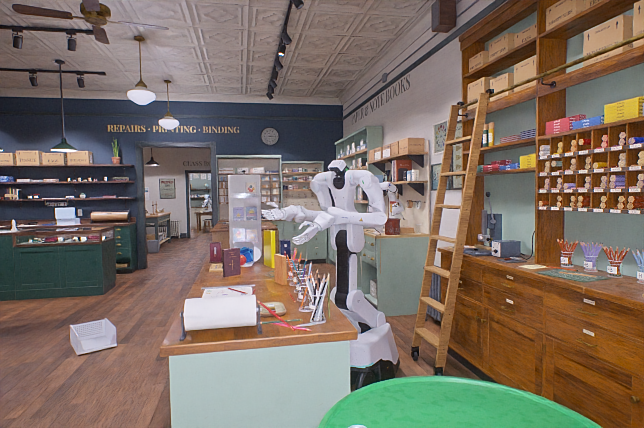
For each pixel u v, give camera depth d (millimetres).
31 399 2770
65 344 3799
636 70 2125
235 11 4278
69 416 2547
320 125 8209
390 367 2862
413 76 4907
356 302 2833
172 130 7677
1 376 3137
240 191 4349
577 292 2045
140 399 2745
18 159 6997
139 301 5313
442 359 2904
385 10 4290
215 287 2058
